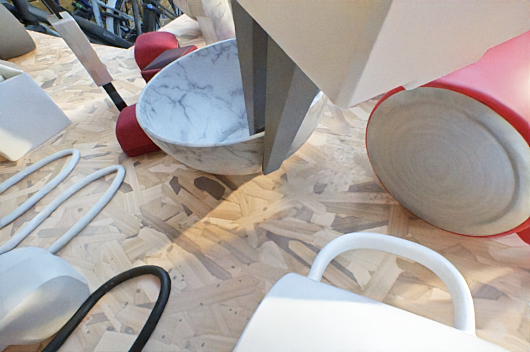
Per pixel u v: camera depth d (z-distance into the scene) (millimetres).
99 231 214
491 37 52
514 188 116
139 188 236
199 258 185
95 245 206
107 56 433
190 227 202
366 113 249
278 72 102
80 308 170
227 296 166
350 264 166
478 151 120
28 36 460
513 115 104
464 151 125
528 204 115
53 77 416
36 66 452
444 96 119
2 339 146
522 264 151
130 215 219
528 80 109
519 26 54
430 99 125
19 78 276
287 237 184
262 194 210
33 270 157
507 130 106
